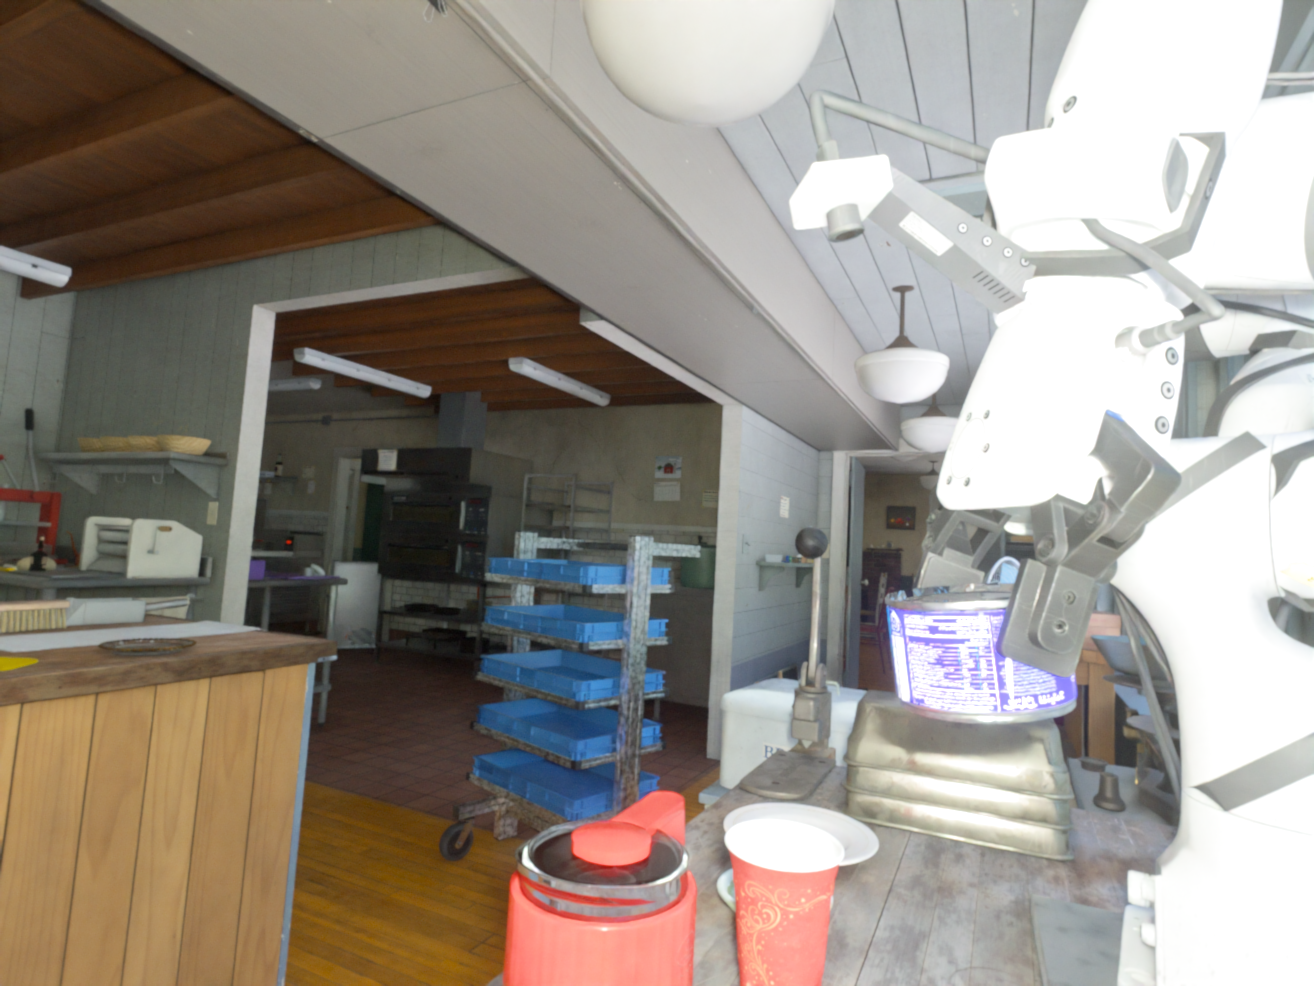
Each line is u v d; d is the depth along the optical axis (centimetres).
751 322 270.9
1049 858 76.6
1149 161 26.7
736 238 225.1
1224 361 217.2
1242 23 31.5
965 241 32.9
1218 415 58.9
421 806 312.3
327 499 835.8
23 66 226.0
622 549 289.0
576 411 698.5
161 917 140.0
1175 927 47.5
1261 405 55.6
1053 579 28.3
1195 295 26.7
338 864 254.1
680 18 100.4
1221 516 47.0
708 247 204.8
